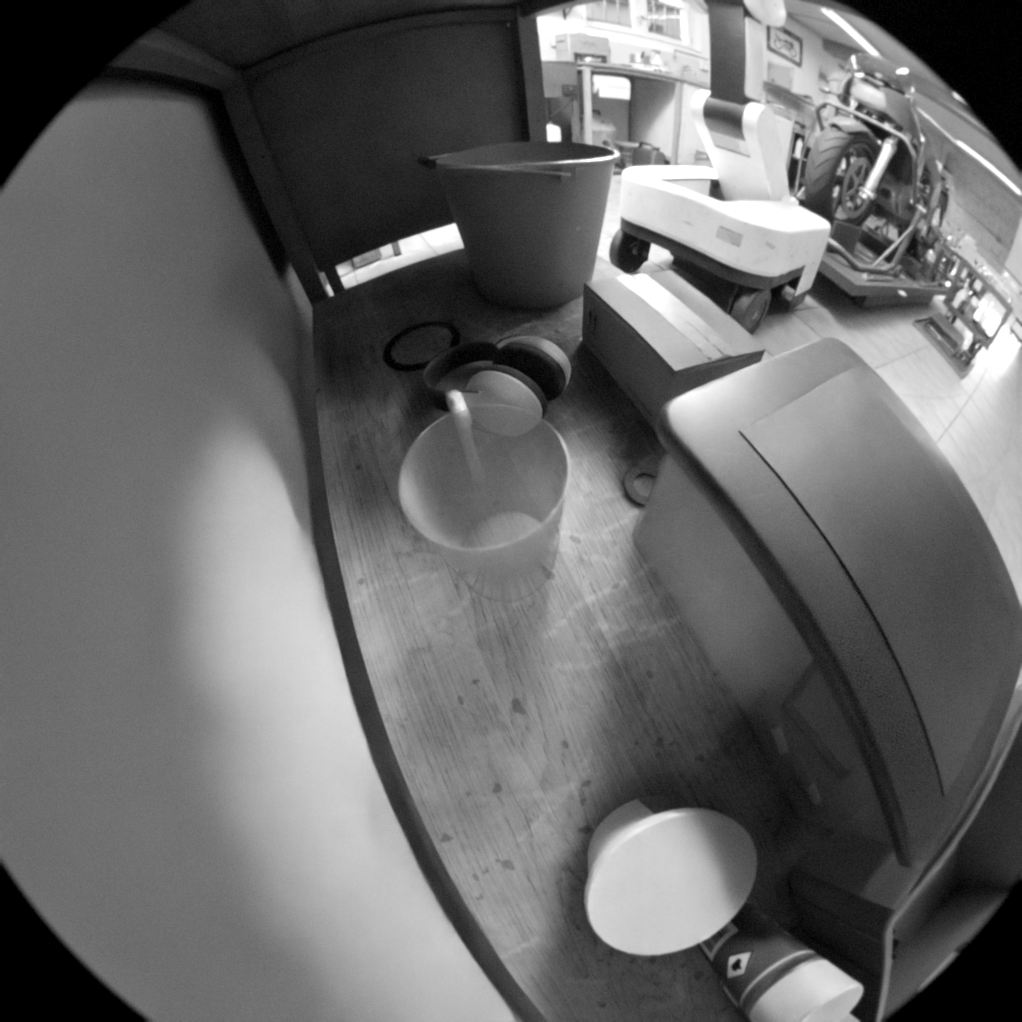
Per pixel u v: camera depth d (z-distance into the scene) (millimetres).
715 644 318
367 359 549
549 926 210
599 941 196
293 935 96
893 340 904
